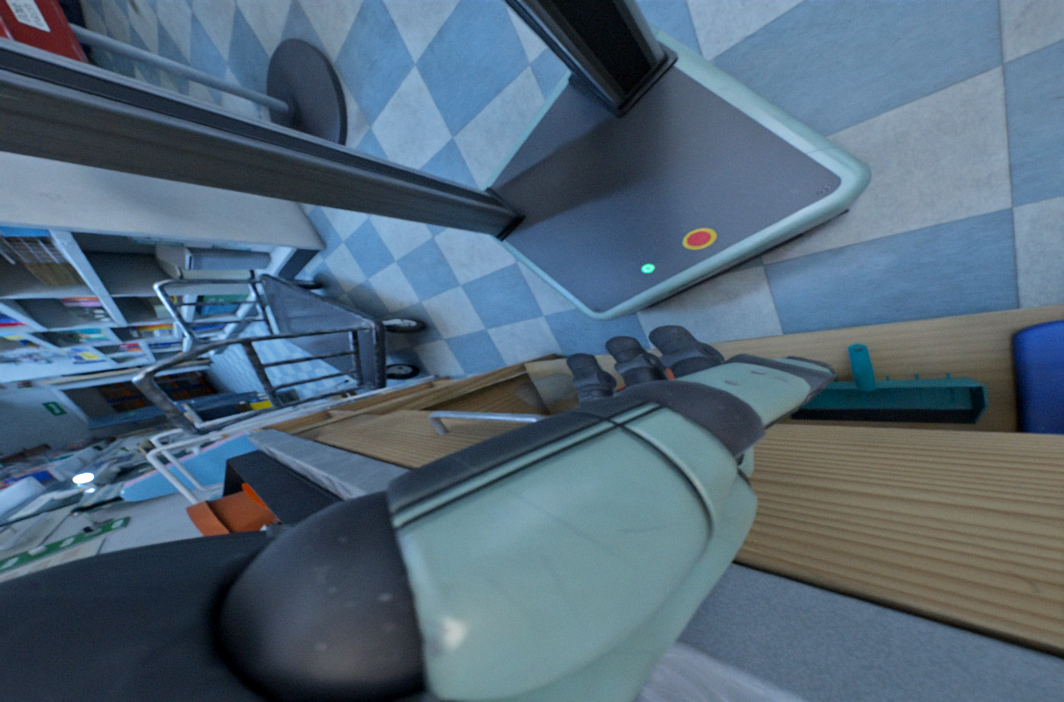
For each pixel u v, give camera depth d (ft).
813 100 1.703
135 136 0.909
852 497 0.359
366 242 4.615
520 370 3.158
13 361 12.428
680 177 1.565
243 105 4.552
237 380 19.248
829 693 0.190
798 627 0.230
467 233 3.488
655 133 1.531
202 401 15.612
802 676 0.201
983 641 0.201
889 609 0.231
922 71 1.483
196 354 2.832
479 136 2.840
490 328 4.086
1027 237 1.557
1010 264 1.625
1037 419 1.390
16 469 9.321
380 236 4.362
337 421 1.860
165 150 0.971
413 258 4.215
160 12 4.503
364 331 4.193
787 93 1.740
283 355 10.387
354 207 1.497
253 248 5.250
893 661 0.200
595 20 1.091
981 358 1.445
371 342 4.247
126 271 5.764
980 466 0.369
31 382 17.678
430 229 3.768
